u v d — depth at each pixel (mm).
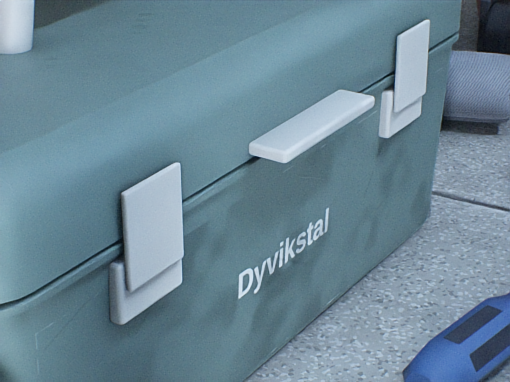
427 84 651
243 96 485
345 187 597
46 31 524
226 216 502
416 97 621
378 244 657
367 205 628
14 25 492
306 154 549
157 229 445
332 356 588
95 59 489
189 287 493
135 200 429
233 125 482
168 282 466
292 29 530
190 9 553
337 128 520
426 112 661
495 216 728
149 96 453
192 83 469
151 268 448
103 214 422
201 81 472
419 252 686
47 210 395
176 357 500
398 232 678
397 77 597
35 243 394
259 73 496
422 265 672
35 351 414
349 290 647
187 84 467
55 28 528
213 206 490
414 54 606
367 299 638
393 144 634
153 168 441
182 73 474
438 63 656
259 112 497
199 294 502
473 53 848
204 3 562
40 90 455
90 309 436
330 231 597
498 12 934
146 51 498
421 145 669
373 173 623
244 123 489
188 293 493
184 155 457
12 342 405
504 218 725
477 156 812
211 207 489
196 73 476
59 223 402
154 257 448
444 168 794
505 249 689
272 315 568
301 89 523
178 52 496
